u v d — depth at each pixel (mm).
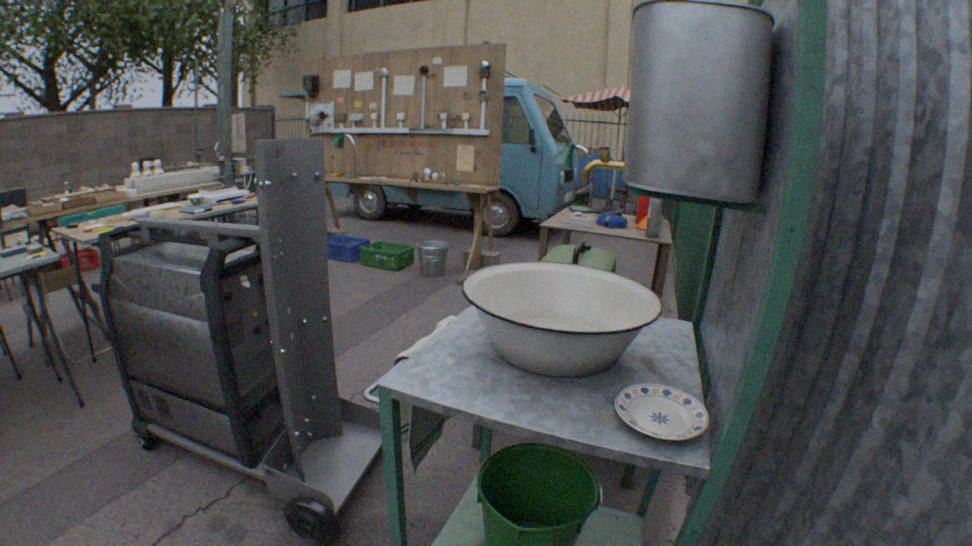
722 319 684
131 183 2221
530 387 665
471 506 1132
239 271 1171
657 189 530
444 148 3510
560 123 5727
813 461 511
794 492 536
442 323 1030
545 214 4820
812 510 444
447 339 815
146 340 1193
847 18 513
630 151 556
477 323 892
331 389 1392
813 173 353
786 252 384
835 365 497
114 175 7155
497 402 623
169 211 2049
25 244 1425
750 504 697
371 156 3811
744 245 603
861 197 500
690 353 782
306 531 1105
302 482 1106
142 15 6305
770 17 425
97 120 6526
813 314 613
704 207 2249
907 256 350
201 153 6980
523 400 629
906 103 357
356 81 3668
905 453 285
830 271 567
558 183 4746
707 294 880
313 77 3753
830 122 594
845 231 531
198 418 1232
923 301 316
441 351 768
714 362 682
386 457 698
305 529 1092
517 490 1055
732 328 600
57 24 5365
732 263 673
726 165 480
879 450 353
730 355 580
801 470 528
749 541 625
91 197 1936
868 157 480
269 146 1046
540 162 4673
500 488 1027
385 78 3544
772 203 474
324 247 1249
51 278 1741
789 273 387
